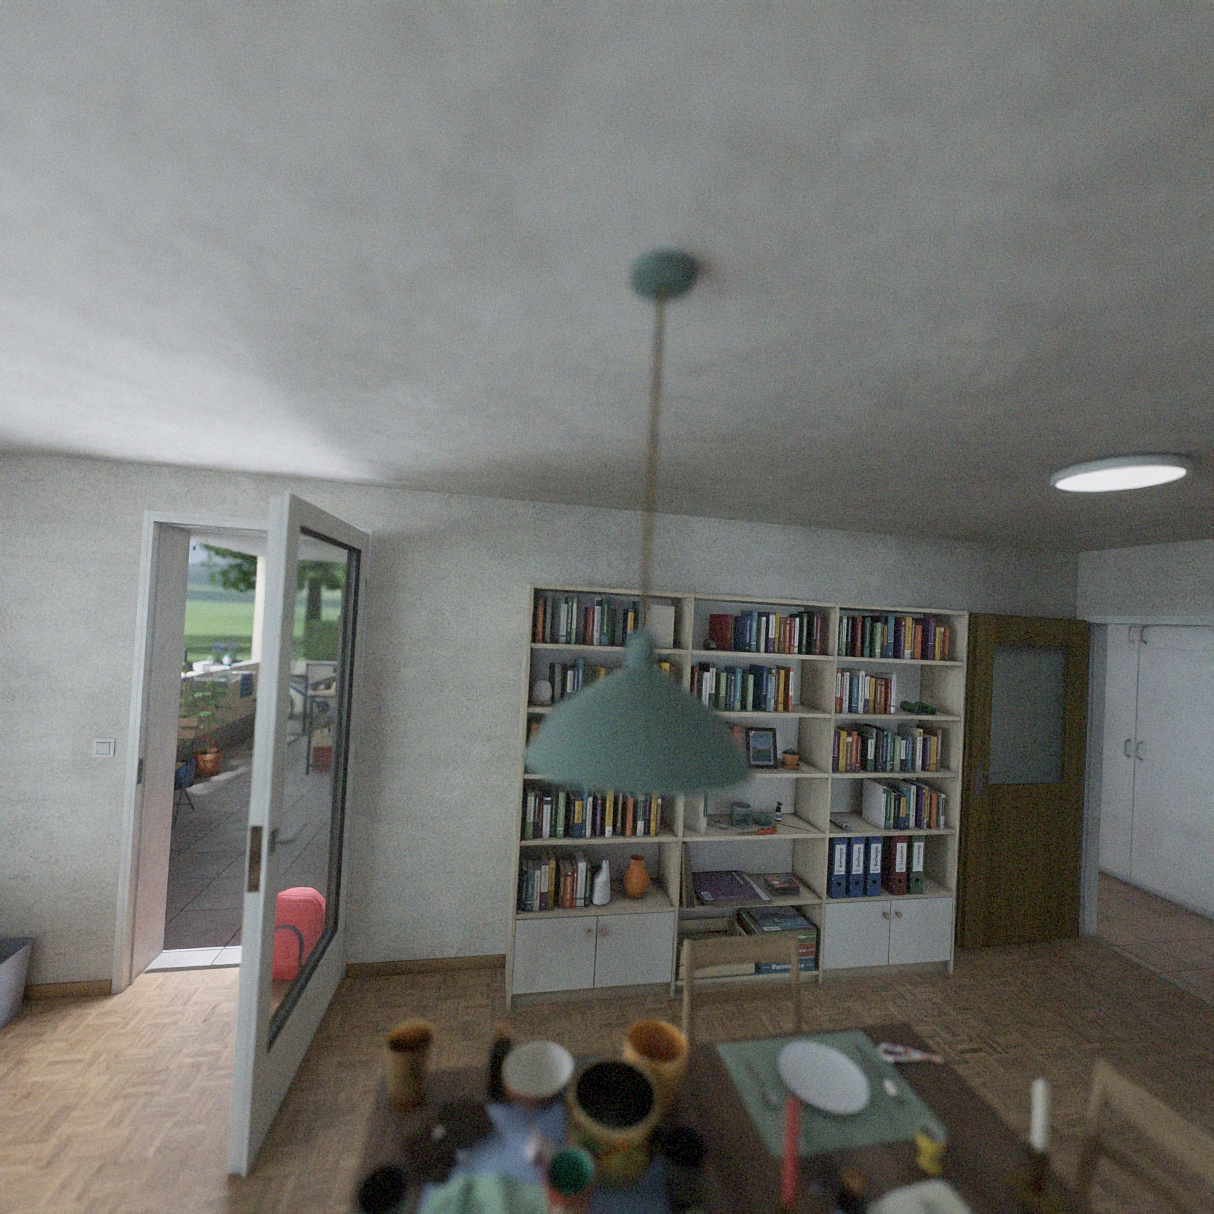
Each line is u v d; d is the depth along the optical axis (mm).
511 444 1910
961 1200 1043
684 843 2650
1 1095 1948
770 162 693
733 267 901
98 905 2464
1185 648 3878
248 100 646
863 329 1064
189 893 3337
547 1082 1229
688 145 675
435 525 2755
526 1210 964
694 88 603
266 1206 1638
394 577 2716
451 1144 1079
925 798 2962
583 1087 1155
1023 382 1247
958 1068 2304
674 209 781
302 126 678
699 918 2989
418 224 840
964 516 2659
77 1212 1595
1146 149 647
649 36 552
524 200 779
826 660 2882
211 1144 1814
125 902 2480
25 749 2414
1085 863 3401
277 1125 1892
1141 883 4112
